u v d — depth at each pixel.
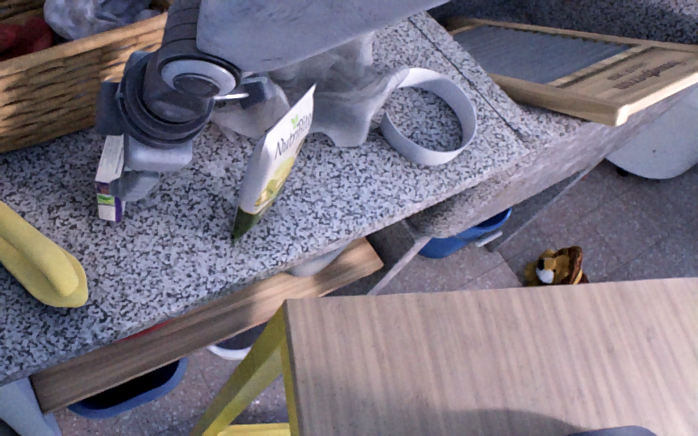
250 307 1.003
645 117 0.860
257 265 0.583
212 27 0.263
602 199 1.627
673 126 1.413
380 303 0.532
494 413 0.472
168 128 0.379
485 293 0.533
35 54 0.508
